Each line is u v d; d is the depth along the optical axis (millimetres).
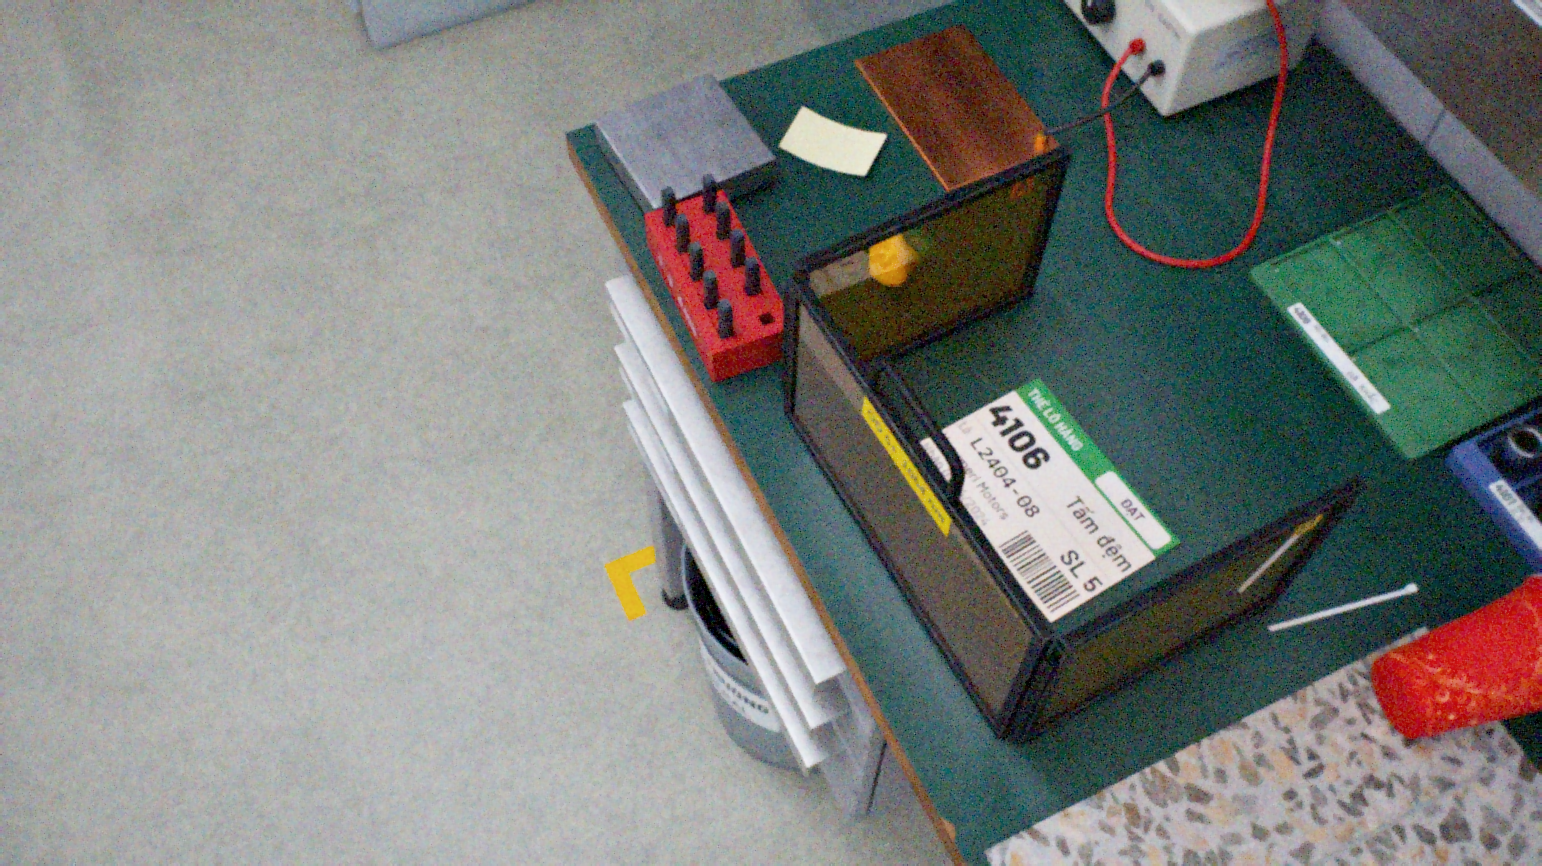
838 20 2282
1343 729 825
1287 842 790
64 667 1680
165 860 1562
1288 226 1029
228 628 1709
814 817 1597
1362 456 926
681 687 1677
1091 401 946
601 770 1623
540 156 2119
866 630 856
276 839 1576
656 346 1060
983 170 1047
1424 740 822
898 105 1081
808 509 900
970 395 947
